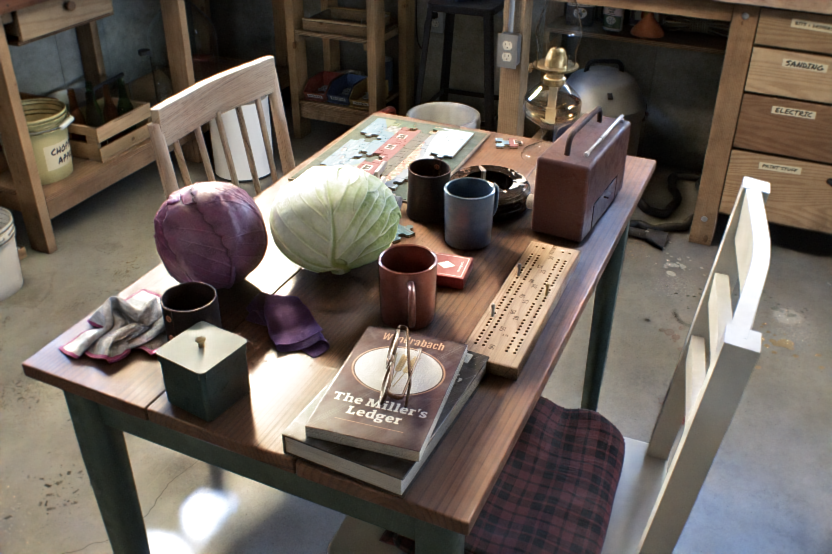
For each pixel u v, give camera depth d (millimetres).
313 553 1730
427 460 930
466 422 988
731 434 2046
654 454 1336
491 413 1002
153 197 3169
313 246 1170
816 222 2667
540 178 1330
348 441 905
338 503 1003
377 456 896
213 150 3281
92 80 3475
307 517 1815
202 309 1033
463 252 1336
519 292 1197
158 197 3169
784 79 2499
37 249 2809
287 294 1227
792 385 2211
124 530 1248
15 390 2176
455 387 997
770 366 2282
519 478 1222
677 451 884
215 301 1052
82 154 2977
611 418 2098
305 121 3669
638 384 2215
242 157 3232
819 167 2580
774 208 2704
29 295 2574
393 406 943
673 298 2578
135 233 2923
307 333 1129
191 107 1596
